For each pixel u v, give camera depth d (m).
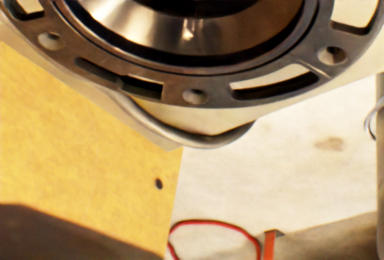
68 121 0.533
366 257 2.549
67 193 0.508
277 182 2.250
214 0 0.371
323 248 2.543
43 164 0.502
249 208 2.401
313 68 0.341
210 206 2.429
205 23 0.359
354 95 1.870
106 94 0.468
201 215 2.488
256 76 0.353
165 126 0.489
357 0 0.391
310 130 2.015
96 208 0.521
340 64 0.337
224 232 2.559
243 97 0.371
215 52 0.358
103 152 0.546
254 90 0.377
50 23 0.346
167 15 0.361
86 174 0.526
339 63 0.336
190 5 0.371
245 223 2.485
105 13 0.353
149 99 0.380
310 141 2.055
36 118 0.513
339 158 2.099
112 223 0.526
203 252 2.709
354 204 2.283
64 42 0.355
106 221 0.523
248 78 0.355
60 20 0.343
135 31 0.360
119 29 0.357
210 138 0.508
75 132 0.534
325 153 2.090
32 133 0.506
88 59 0.362
